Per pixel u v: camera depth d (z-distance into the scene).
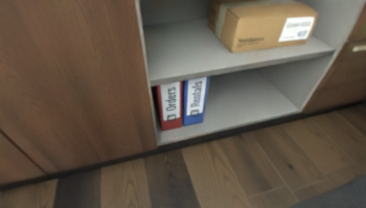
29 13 0.279
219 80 0.888
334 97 0.706
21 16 0.279
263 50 0.551
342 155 0.719
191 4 0.700
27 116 0.405
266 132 0.808
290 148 0.748
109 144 0.545
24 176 0.543
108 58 0.364
